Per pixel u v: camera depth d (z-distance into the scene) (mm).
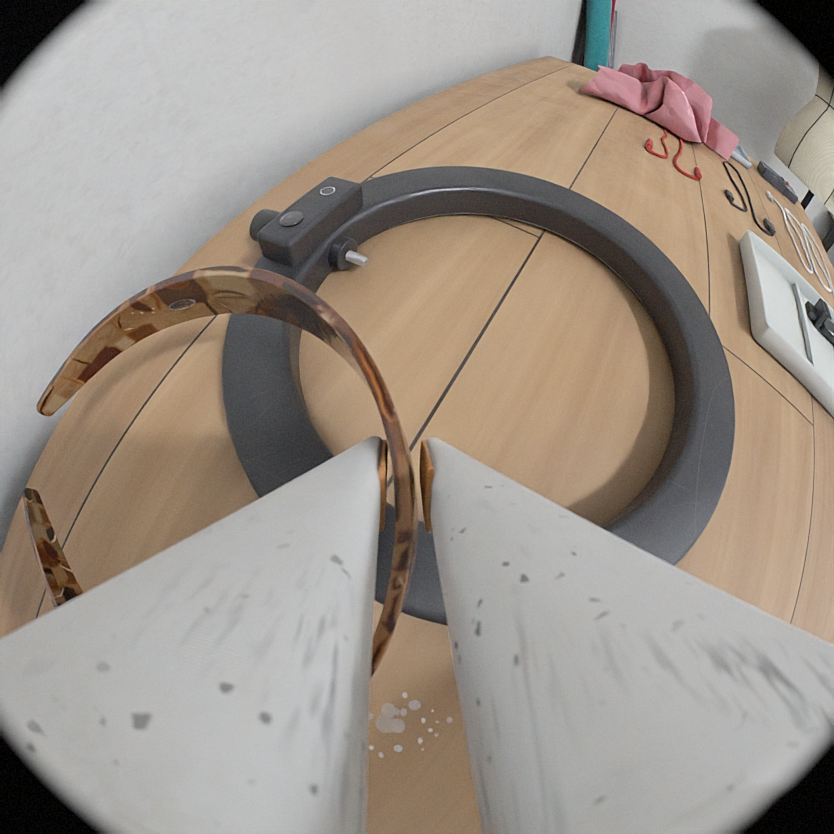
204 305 109
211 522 145
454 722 116
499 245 217
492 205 218
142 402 167
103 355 106
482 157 266
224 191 228
